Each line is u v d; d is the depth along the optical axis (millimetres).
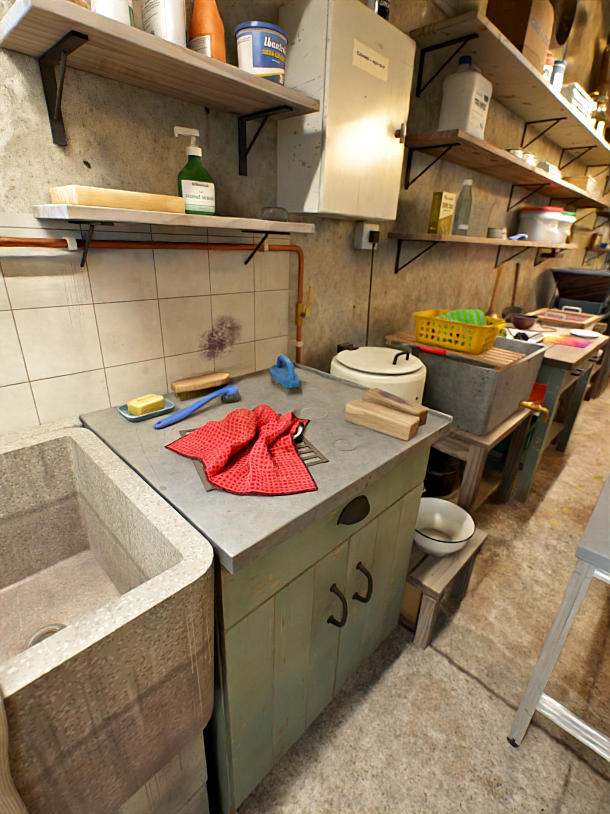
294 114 946
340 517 808
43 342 831
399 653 1321
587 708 1191
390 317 1773
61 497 859
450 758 1059
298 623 820
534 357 1685
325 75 943
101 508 786
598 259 4545
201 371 1133
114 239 868
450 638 1380
